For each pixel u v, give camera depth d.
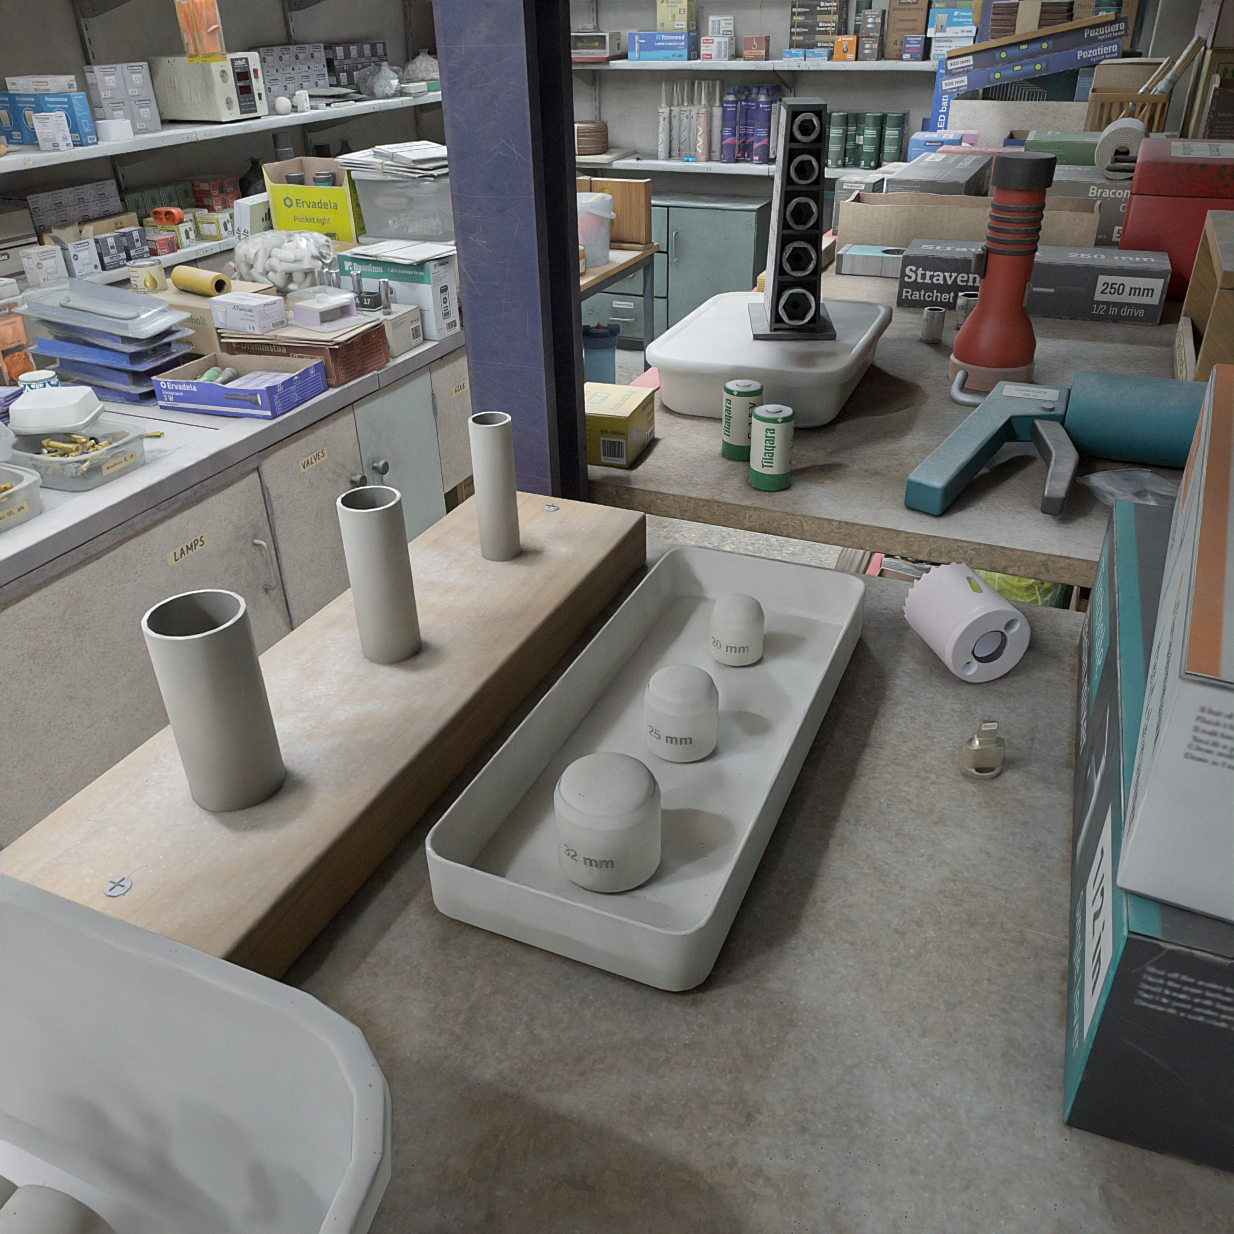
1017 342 0.783
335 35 4.330
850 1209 0.265
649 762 0.418
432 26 4.911
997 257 0.765
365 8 4.466
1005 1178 0.271
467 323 0.585
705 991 0.324
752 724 0.438
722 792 0.401
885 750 0.425
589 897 0.356
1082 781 0.379
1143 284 0.931
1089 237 1.087
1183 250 0.992
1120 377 0.653
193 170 3.791
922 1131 0.283
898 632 0.502
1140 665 0.341
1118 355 0.871
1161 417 0.635
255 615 2.072
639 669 0.475
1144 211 0.990
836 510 0.622
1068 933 0.341
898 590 0.538
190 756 0.345
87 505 1.690
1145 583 0.387
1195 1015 0.249
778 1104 0.290
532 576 0.495
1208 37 1.501
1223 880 0.241
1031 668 0.474
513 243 0.550
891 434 0.726
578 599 0.491
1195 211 0.973
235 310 2.173
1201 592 0.252
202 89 3.397
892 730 0.436
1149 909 0.251
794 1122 0.286
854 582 0.493
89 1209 0.204
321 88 4.057
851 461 0.686
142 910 0.317
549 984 0.327
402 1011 0.320
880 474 0.667
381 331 2.276
